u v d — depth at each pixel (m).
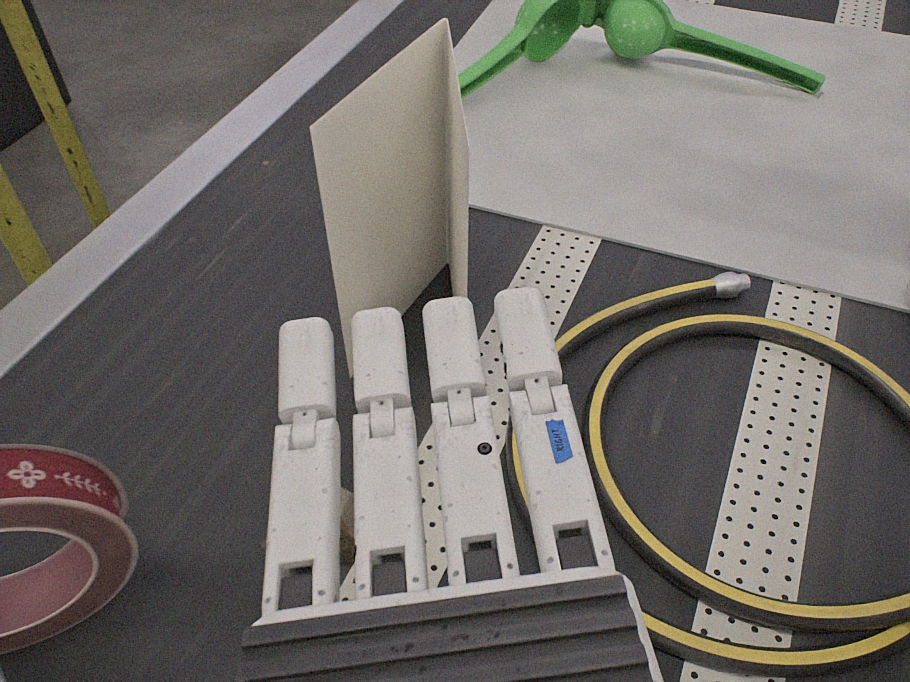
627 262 0.498
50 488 0.286
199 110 2.383
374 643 0.142
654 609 0.345
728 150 0.576
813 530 0.371
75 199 2.089
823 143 0.582
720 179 0.552
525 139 0.587
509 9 0.732
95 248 0.515
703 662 0.323
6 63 2.166
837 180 0.551
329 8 2.841
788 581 0.354
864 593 0.350
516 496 0.374
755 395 0.425
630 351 0.432
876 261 0.494
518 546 0.366
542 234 0.517
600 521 0.168
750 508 0.379
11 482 0.279
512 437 0.394
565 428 0.185
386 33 0.707
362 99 0.343
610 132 0.593
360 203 0.375
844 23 0.715
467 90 0.614
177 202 0.547
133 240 0.520
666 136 0.589
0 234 1.015
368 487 0.180
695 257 0.497
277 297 0.479
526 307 0.208
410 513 0.174
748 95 0.627
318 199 0.544
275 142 0.591
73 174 1.472
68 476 0.297
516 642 0.138
